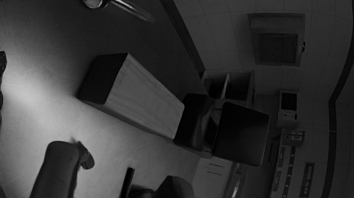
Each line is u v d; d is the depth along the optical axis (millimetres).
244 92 2855
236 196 2090
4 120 155
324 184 1570
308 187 1685
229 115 510
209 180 1813
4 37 137
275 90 2496
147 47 407
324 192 1506
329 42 1341
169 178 71
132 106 264
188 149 525
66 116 251
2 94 147
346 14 895
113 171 347
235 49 2121
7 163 152
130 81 254
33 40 186
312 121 2117
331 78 1723
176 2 1798
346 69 1446
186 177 675
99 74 258
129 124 382
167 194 66
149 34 407
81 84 271
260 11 1503
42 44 200
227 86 2514
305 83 2063
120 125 359
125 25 339
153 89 303
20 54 171
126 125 374
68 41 239
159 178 505
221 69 2588
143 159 433
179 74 548
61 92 240
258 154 469
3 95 153
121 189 369
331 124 1924
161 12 435
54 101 231
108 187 335
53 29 211
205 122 505
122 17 328
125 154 377
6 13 122
